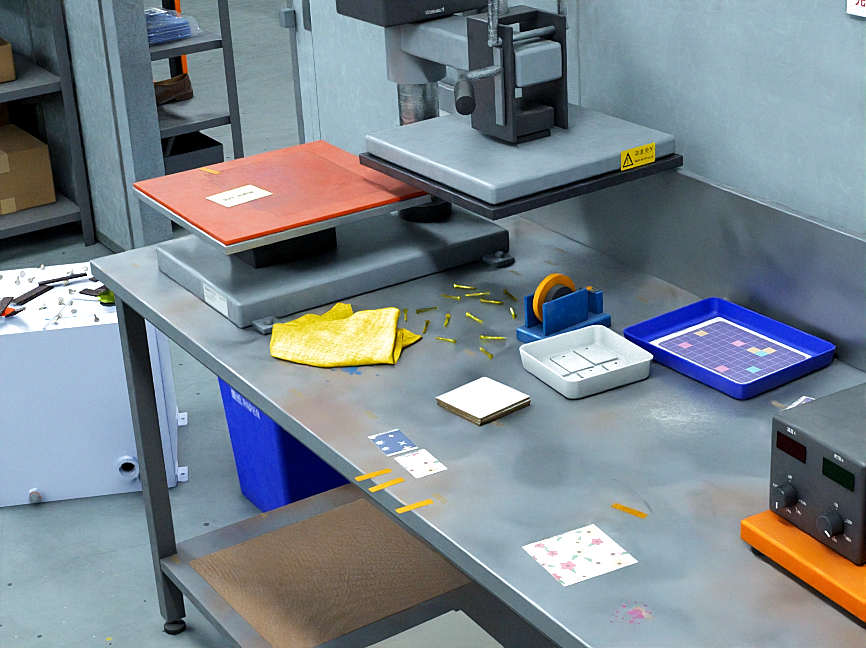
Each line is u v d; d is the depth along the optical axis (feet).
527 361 7.764
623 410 7.390
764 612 5.845
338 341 8.099
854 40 7.516
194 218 8.546
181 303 8.869
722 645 5.673
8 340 11.708
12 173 17.249
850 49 7.553
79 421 12.039
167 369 12.769
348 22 11.327
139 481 12.306
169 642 10.448
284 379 7.895
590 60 9.322
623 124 8.627
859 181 7.726
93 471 12.218
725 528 6.394
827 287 7.688
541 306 8.032
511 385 7.695
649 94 8.936
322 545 10.327
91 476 12.232
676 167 8.438
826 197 7.948
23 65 17.450
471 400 7.460
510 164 8.099
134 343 9.691
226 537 10.485
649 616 5.863
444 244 9.073
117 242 16.939
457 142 8.490
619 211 8.971
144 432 9.923
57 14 16.422
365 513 10.671
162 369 12.127
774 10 7.920
